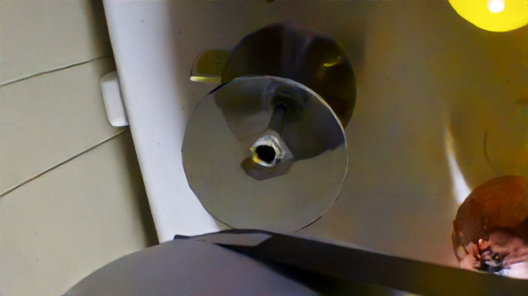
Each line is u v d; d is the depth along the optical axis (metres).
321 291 0.058
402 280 0.051
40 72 0.468
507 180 0.319
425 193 0.376
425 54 0.351
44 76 0.472
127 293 0.060
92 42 0.550
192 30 0.389
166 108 0.411
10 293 0.397
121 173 0.578
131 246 0.578
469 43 0.341
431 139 0.365
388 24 0.353
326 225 0.402
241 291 0.057
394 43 0.355
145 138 0.422
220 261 0.064
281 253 0.064
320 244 0.068
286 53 0.332
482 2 0.269
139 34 0.401
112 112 0.447
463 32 0.340
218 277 0.060
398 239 0.390
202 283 0.059
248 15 0.376
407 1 0.345
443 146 0.364
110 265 0.073
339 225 0.399
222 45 0.387
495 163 0.357
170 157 0.421
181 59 0.398
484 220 0.307
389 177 0.380
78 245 0.492
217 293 0.057
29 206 0.436
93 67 0.548
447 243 0.381
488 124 0.351
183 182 0.424
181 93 0.405
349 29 0.360
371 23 0.355
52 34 0.487
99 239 0.525
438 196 0.374
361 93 0.370
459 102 0.353
